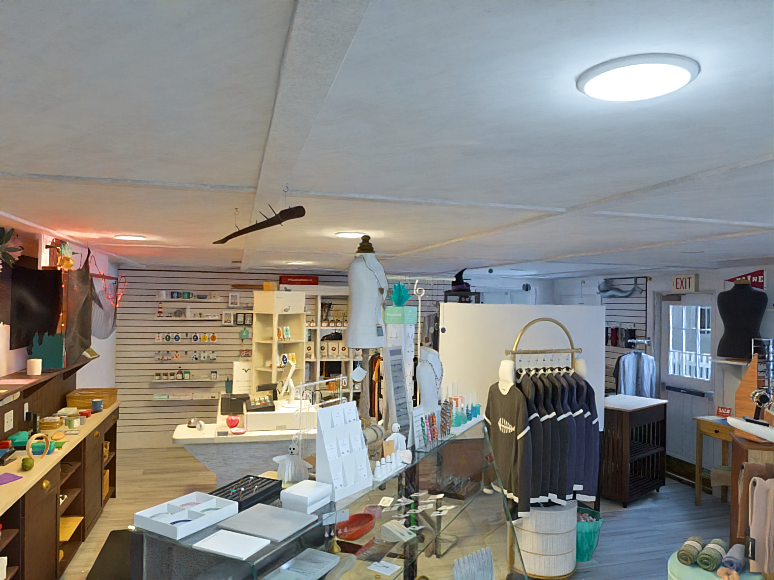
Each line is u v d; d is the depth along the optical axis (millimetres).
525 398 3527
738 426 2702
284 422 3347
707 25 764
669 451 6181
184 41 847
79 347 3830
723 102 1054
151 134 1336
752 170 1502
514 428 3579
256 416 3306
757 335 4879
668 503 5238
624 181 1754
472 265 5792
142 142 1406
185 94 1070
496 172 1673
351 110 1151
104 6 743
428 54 882
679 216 2408
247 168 1675
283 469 1722
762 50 833
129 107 1146
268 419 3323
